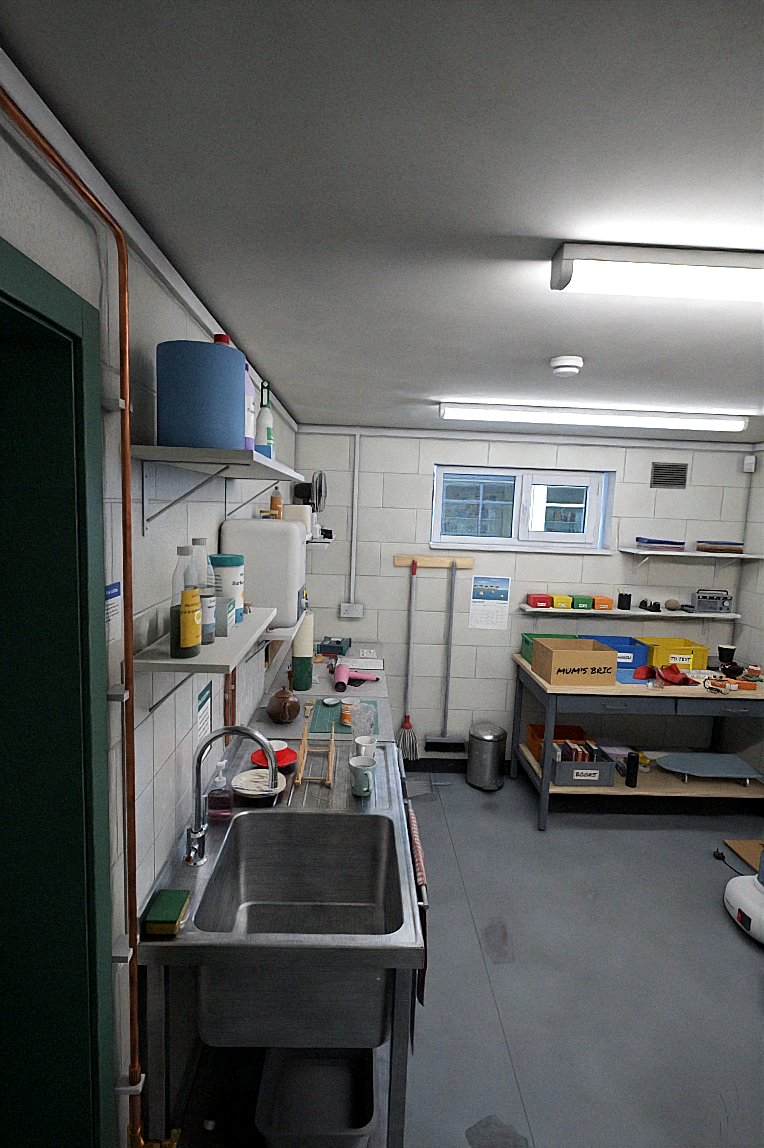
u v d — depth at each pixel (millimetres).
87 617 926
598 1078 1894
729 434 3479
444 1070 1901
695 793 3354
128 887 1087
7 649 923
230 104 753
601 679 3276
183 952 1205
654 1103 1821
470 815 3496
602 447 3810
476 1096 1821
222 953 1207
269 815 1733
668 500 3866
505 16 603
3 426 881
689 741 4081
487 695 3998
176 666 1104
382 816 1740
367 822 1744
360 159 862
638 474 3839
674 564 3921
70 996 1001
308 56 667
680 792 3359
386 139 812
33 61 692
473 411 2796
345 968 1263
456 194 947
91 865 978
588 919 2637
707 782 3500
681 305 1402
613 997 2215
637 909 2717
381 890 1749
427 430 3766
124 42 657
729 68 661
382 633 3923
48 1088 1021
